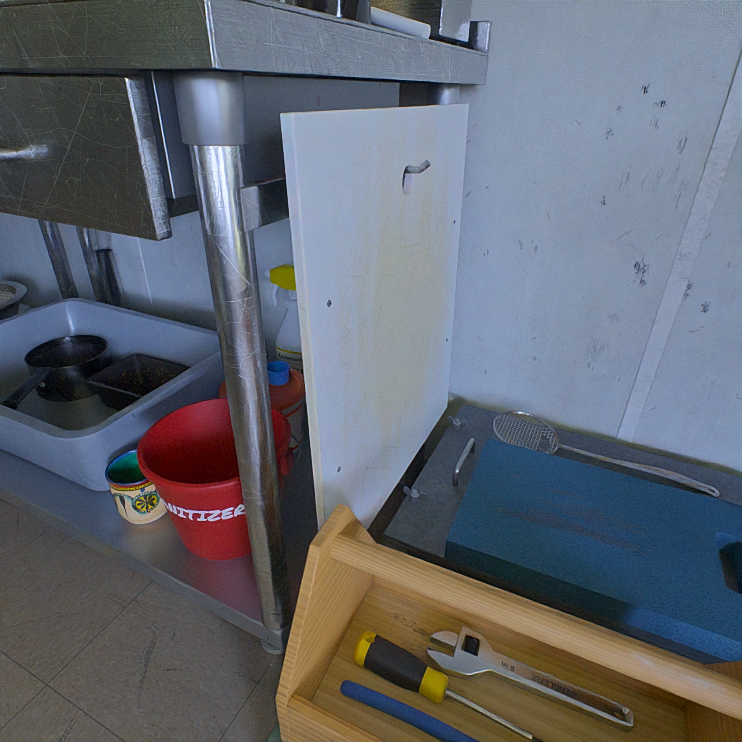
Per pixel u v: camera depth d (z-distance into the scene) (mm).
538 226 830
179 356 1090
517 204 829
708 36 637
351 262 486
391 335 620
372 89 615
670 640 568
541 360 932
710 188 701
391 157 518
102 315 1156
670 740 477
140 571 732
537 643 543
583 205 786
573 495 719
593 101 721
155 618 907
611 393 900
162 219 375
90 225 403
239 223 381
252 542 556
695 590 585
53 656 844
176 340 1078
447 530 704
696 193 711
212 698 790
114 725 754
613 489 732
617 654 372
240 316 415
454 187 724
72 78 344
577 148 756
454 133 677
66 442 758
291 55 343
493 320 940
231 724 758
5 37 346
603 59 694
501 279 898
